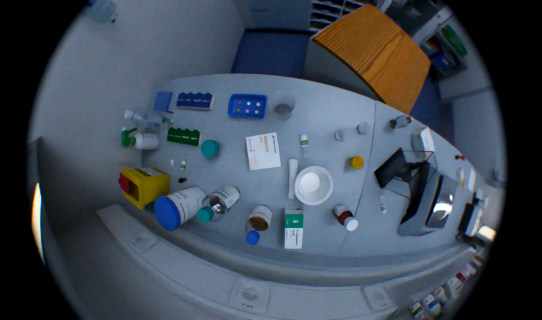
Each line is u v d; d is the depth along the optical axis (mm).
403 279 211
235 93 427
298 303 213
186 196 388
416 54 340
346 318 152
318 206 425
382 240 397
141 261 205
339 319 154
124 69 285
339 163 402
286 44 1181
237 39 1086
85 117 187
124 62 268
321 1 603
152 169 475
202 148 401
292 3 686
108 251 188
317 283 320
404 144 352
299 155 418
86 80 136
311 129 405
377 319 129
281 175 432
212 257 374
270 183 440
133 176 340
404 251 378
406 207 369
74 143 159
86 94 160
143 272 209
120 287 123
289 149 421
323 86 383
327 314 174
